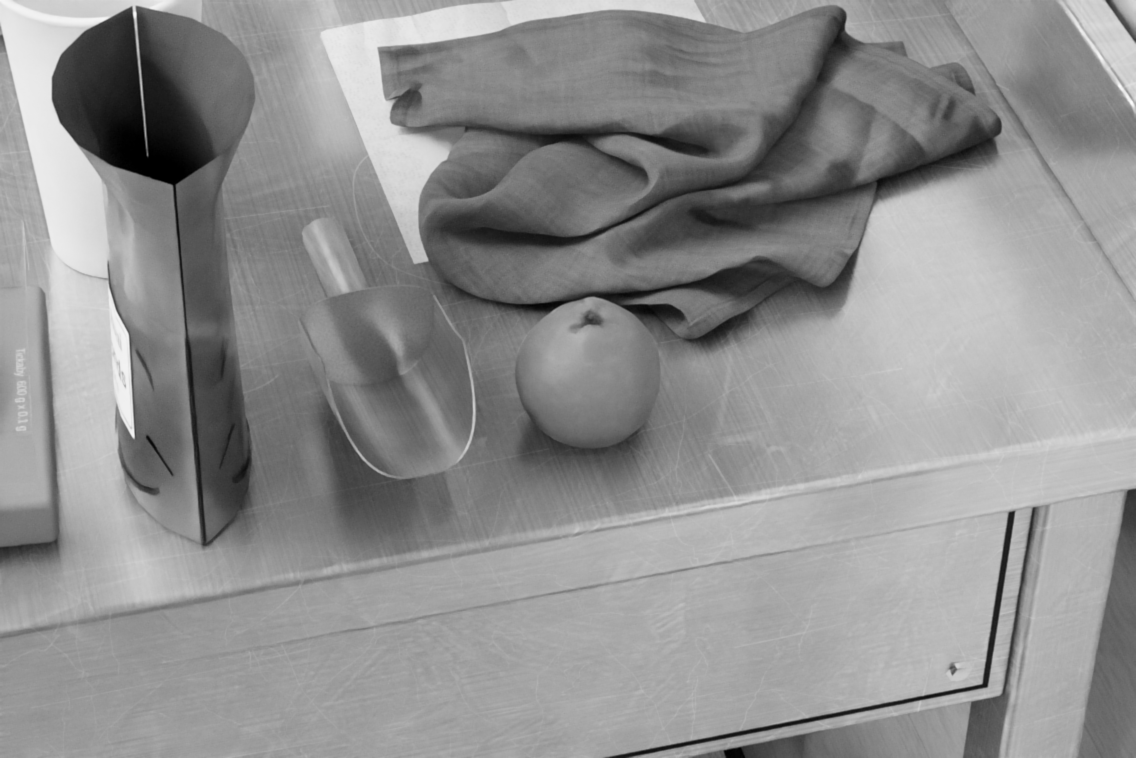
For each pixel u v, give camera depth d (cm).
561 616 123.6
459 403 116.9
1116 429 120.5
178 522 114.4
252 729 122.9
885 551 126.3
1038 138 133.7
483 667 124.3
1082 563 129.4
